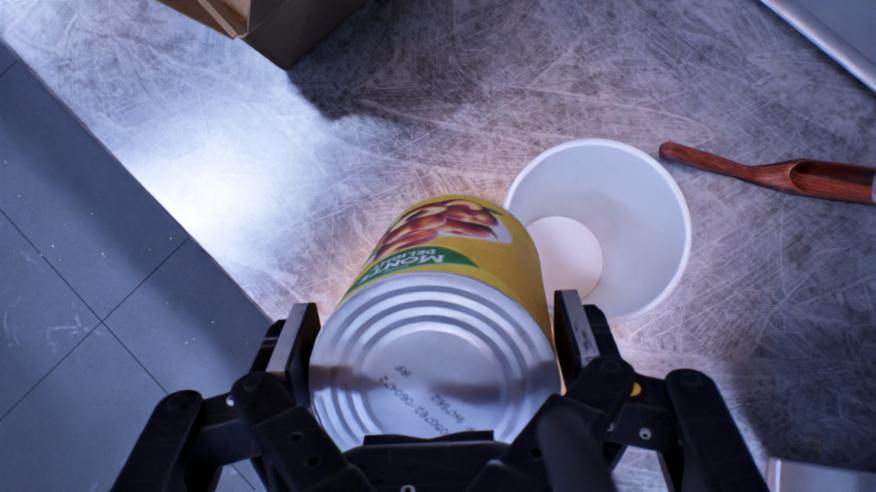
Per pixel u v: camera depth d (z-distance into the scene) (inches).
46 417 51.38
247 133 17.27
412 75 17.36
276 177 17.03
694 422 5.57
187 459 6.32
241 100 17.43
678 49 17.18
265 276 16.61
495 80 17.24
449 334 7.07
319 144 17.14
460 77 17.29
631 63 17.16
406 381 7.30
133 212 53.92
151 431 5.96
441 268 7.00
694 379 5.99
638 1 17.45
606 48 17.26
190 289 52.64
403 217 10.12
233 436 6.38
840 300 15.93
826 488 14.75
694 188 16.54
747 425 15.53
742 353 15.81
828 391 15.58
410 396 7.35
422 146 17.01
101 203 54.16
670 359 15.85
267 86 17.47
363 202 16.83
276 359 6.90
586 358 6.59
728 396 15.65
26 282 53.29
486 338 7.04
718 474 5.05
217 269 52.82
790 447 15.40
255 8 13.10
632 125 16.88
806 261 16.12
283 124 17.27
